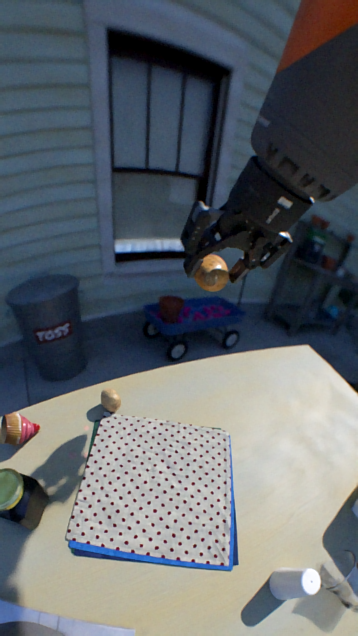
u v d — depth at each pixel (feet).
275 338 6.700
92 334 6.057
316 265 4.890
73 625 0.905
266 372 1.856
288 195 0.309
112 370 5.462
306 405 1.678
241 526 1.199
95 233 3.685
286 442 1.480
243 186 0.357
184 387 1.704
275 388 1.754
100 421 1.521
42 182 2.312
